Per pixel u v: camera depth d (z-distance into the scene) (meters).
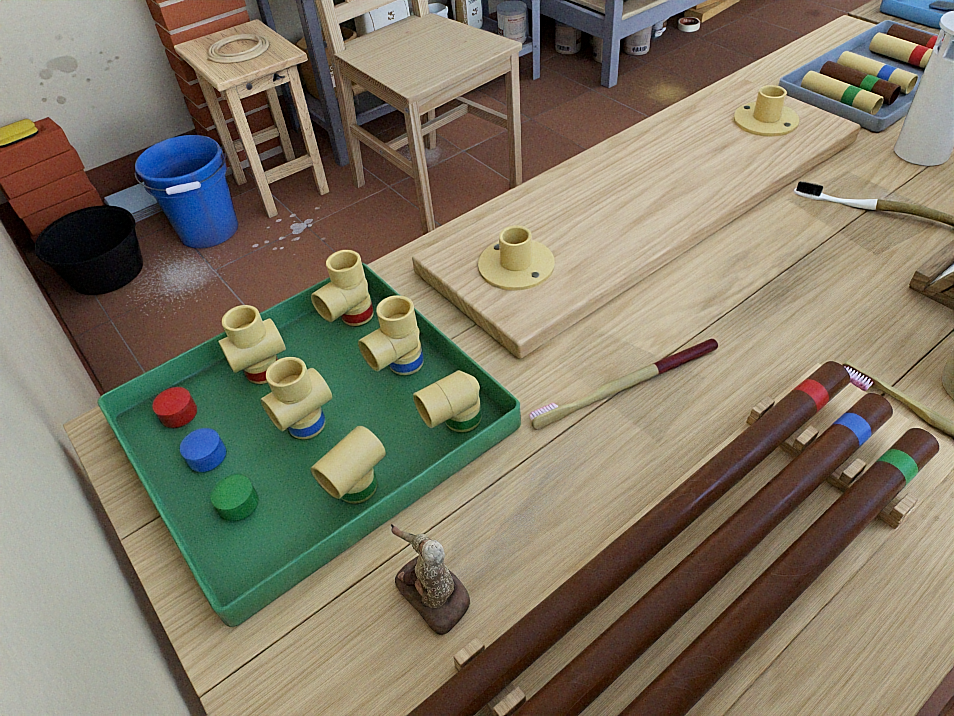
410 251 0.772
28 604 0.301
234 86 1.872
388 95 1.815
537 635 0.444
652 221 0.749
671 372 0.635
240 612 0.489
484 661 0.434
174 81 2.218
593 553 0.515
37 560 0.352
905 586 0.492
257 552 0.534
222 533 0.547
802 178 0.823
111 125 2.172
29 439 0.516
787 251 0.738
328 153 2.436
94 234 2.083
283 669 0.477
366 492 0.551
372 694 0.463
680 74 2.678
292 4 2.319
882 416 0.546
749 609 0.446
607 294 0.690
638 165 0.821
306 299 0.699
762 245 0.746
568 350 0.660
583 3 2.584
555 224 0.755
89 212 2.048
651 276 0.723
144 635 0.485
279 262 2.049
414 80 1.792
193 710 0.489
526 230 0.691
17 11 1.873
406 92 1.752
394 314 0.627
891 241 0.739
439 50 1.901
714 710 0.440
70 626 0.338
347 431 0.607
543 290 0.685
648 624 0.444
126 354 1.828
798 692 0.450
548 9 2.689
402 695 0.462
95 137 2.162
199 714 0.501
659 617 0.447
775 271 0.718
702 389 0.620
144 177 1.924
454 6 2.603
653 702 0.413
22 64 1.944
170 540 0.548
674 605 0.453
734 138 0.848
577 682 0.423
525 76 2.736
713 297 0.697
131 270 2.006
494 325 0.659
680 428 0.593
